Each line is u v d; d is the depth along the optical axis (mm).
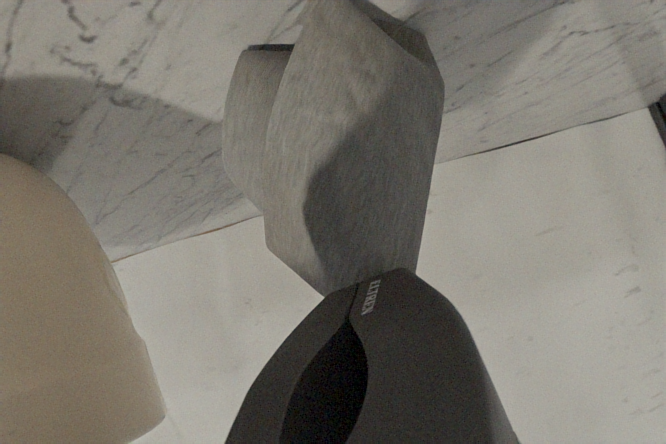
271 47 186
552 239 435
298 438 94
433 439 68
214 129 248
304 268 170
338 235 151
